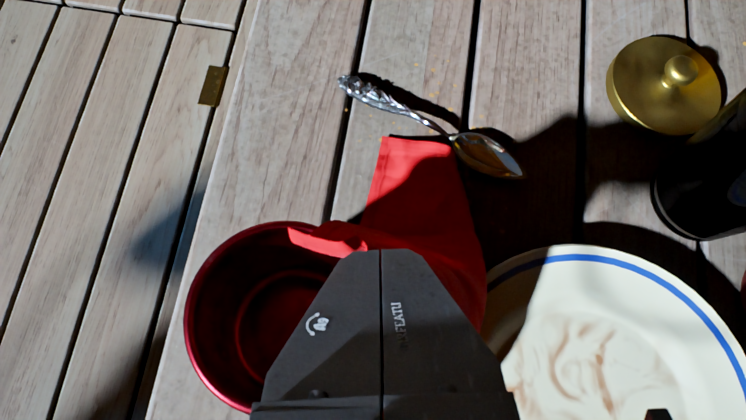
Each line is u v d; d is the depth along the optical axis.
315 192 0.345
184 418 0.300
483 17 0.394
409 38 0.386
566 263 0.318
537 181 0.355
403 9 0.394
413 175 0.346
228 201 0.341
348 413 0.136
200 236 0.333
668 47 0.380
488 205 0.348
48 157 0.662
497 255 0.338
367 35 0.386
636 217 0.350
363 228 0.274
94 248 0.629
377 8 0.393
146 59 0.711
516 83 0.378
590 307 0.321
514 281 0.314
